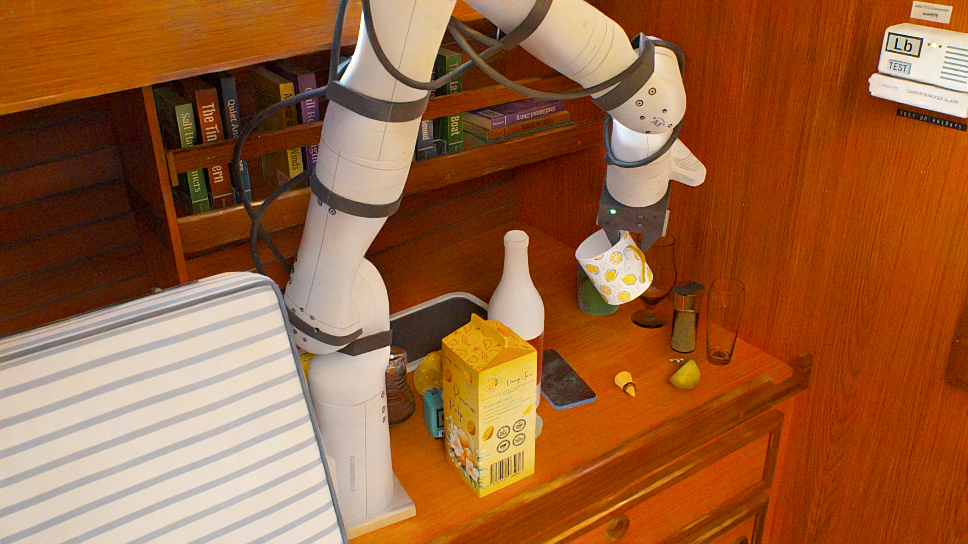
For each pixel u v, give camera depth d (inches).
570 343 58.15
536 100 63.86
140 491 28.39
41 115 49.93
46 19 29.38
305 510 31.58
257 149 48.80
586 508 46.87
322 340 37.24
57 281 52.39
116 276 54.62
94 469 27.63
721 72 53.54
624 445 46.10
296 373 31.61
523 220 75.97
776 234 53.44
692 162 41.57
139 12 31.55
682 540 52.66
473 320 43.97
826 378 53.29
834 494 55.28
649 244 45.78
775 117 51.15
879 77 43.26
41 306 52.30
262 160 55.66
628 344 57.93
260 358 30.60
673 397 52.54
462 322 60.53
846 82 46.74
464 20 44.38
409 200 68.40
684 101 35.42
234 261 59.67
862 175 47.47
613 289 47.30
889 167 46.02
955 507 48.32
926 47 40.92
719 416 49.85
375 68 30.12
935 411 47.72
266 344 30.74
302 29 37.61
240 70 57.06
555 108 63.34
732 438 52.09
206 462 29.51
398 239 68.53
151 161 46.40
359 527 42.34
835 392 53.01
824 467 55.36
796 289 53.33
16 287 50.98
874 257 48.24
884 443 51.07
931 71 41.03
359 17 39.34
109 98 50.97
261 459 30.58
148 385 28.56
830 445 54.46
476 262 69.07
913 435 49.29
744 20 51.09
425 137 56.59
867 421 51.64
